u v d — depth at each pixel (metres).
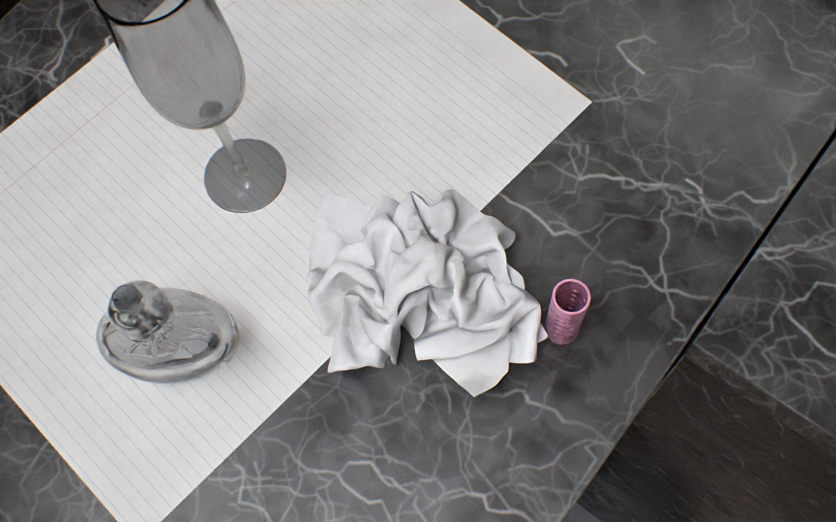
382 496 0.562
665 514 1.040
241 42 0.690
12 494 0.574
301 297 0.612
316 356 0.597
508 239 0.607
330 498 0.563
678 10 0.680
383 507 0.560
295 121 0.662
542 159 0.641
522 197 0.631
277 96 0.671
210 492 0.568
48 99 0.680
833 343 0.582
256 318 0.608
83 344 0.608
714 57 0.664
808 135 0.637
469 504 0.557
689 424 0.729
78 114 0.674
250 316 0.609
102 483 0.574
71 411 0.592
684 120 0.646
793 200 0.619
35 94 0.683
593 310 0.598
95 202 0.646
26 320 0.616
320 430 0.579
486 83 0.665
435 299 0.587
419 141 0.651
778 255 0.606
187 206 0.642
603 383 0.580
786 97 0.648
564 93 0.659
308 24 0.692
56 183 0.654
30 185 0.654
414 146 0.649
